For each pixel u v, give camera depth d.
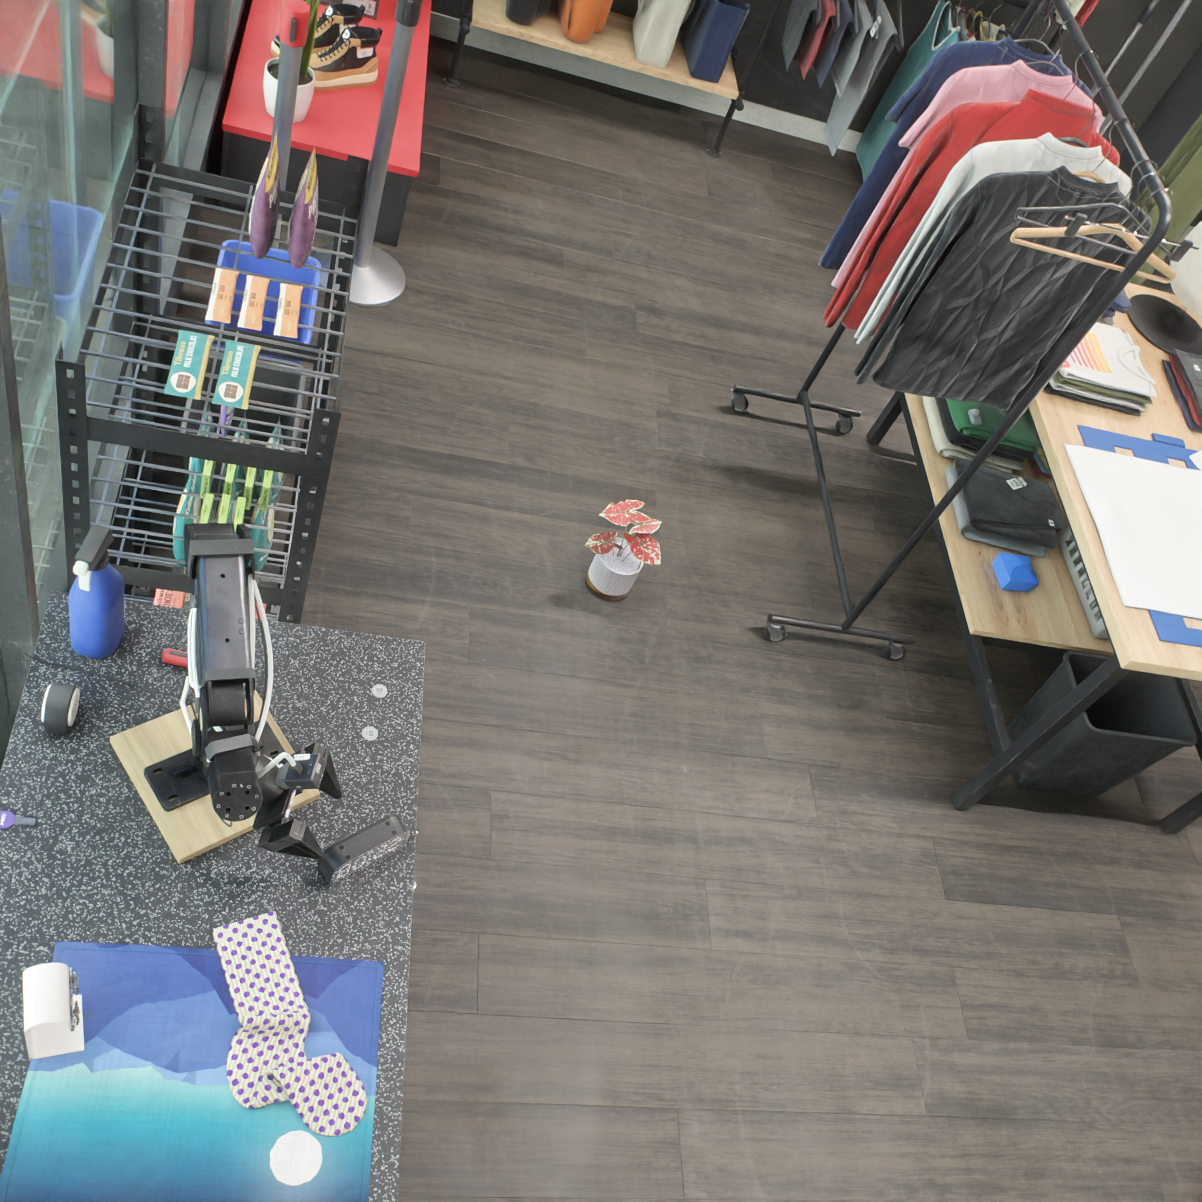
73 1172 1.433
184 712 1.786
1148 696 3.454
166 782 1.718
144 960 1.595
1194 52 5.066
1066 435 3.165
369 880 1.756
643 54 4.587
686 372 4.105
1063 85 2.941
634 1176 2.525
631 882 2.920
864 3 4.564
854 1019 2.893
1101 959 3.223
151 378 2.471
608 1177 2.507
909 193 3.042
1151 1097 3.024
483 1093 2.527
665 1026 2.736
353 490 3.355
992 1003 3.039
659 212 4.610
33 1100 1.463
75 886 1.623
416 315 3.850
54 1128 1.453
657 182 4.725
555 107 4.809
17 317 3.339
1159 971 3.260
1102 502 3.015
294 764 1.564
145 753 1.744
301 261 2.015
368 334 3.732
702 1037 2.748
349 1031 1.623
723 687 3.359
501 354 3.868
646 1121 2.598
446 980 2.640
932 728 3.514
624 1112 2.595
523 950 2.735
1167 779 3.693
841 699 3.469
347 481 3.367
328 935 1.691
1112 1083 3.013
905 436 4.278
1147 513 3.059
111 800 1.706
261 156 3.725
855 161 5.312
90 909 1.612
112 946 1.593
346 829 1.790
